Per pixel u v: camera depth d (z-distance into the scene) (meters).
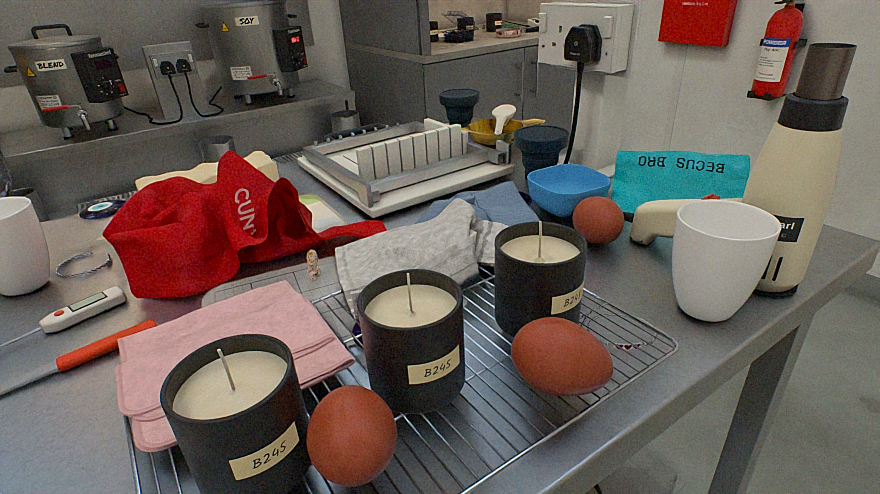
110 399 0.447
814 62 0.434
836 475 1.316
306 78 2.533
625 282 0.560
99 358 0.497
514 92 2.346
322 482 0.363
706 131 2.269
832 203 1.949
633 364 0.449
